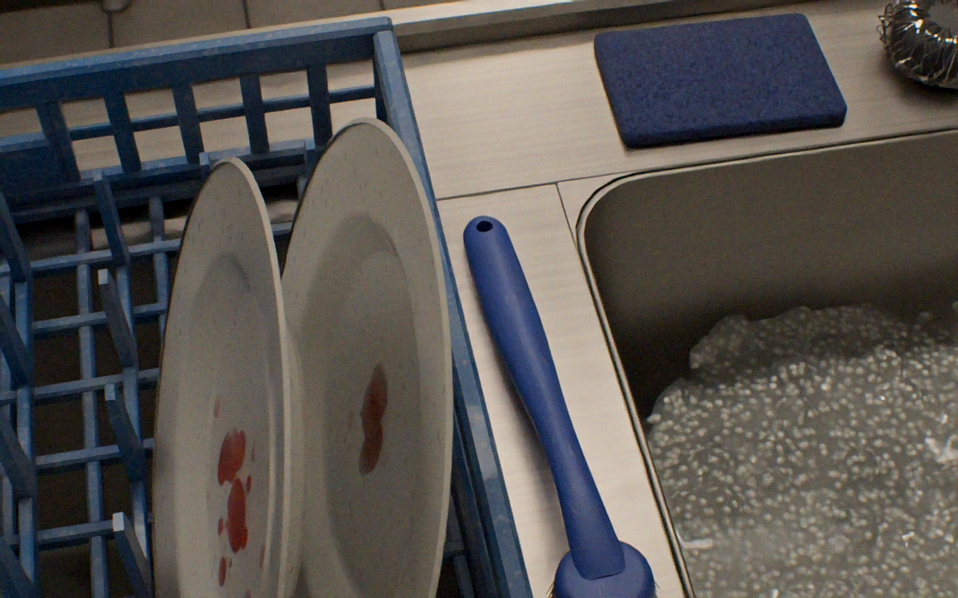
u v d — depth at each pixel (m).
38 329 0.703
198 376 0.591
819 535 0.804
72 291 0.763
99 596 0.619
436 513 0.444
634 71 0.820
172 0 2.149
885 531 0.807
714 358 0.879
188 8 2.138
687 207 0.810
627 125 0.794
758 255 0.857
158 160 0.759
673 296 0.872
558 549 0.647
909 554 0.798
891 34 0.817
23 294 0.702
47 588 0.937
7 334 0.642
